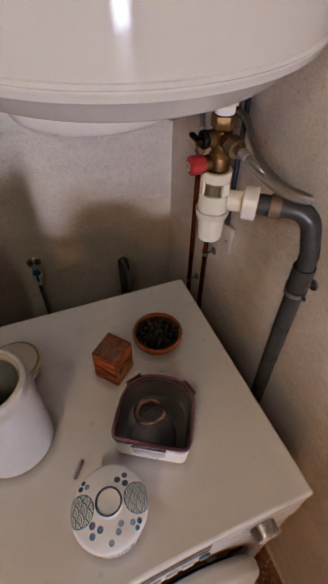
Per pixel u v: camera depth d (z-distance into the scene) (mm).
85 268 1345
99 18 259
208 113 883
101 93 290
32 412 614
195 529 630
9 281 1264
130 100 298
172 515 643
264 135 705
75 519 563
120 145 1082
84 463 700
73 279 1360
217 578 735
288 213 549
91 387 810
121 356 762
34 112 337
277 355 793
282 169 680
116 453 713
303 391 805
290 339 797
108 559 603
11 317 1377
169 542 618
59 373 834
